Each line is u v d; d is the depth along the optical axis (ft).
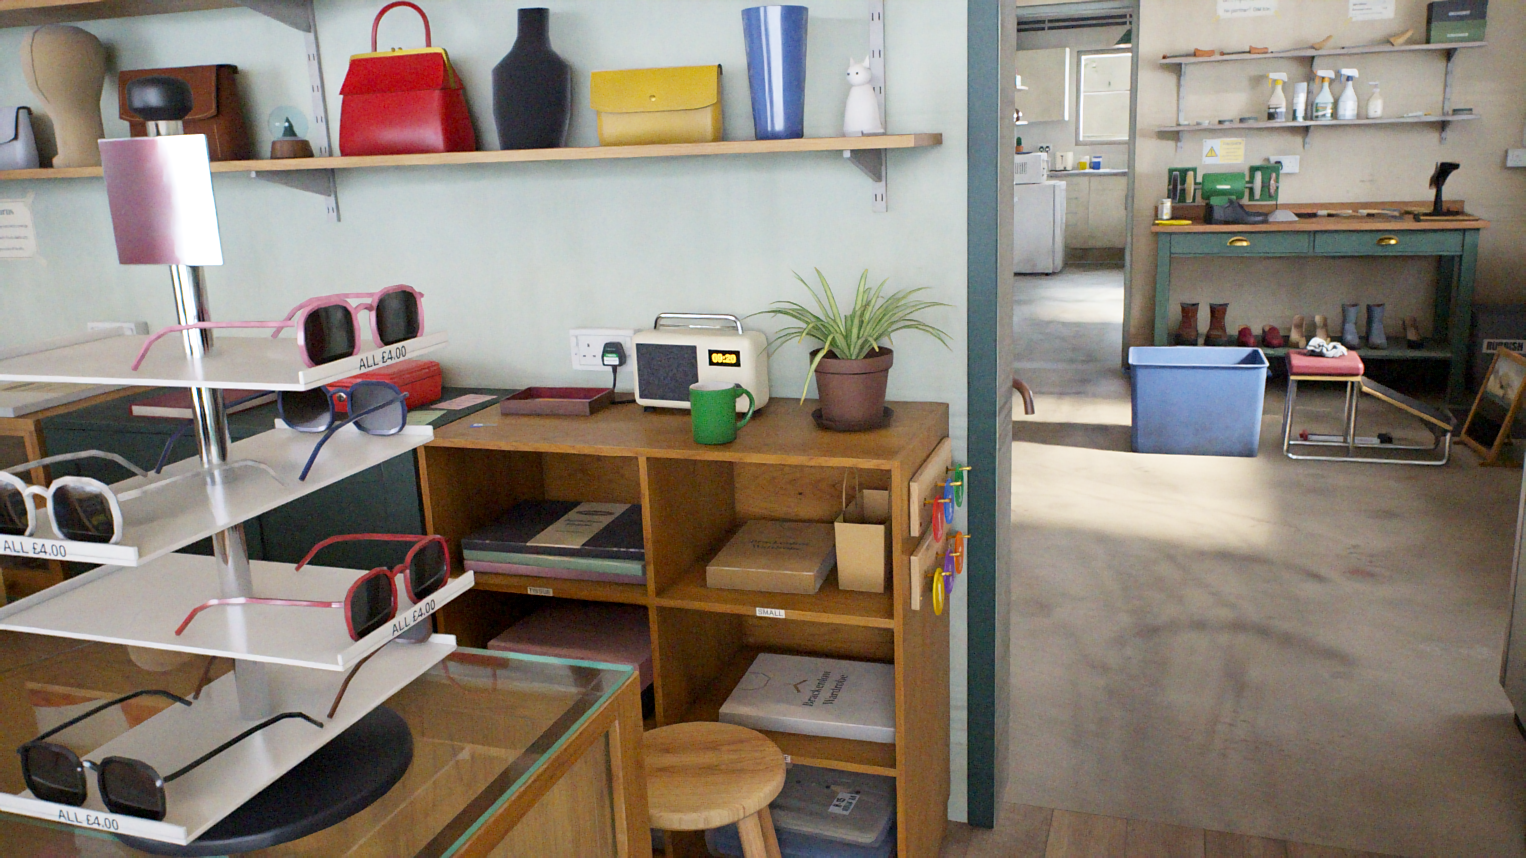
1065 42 40.469
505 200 8.236
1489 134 19.785
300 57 8.481
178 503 2.687
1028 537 13.872
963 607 7.883
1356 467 16.052
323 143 8.546
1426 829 7.959
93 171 8.237
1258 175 20.152
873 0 7.096
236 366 2.623
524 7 7.851
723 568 7.013
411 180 8.434
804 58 6.911
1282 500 14.816
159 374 2.564
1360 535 13.490
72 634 2.772
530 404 7.662
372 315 2.622
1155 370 16.734
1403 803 8.267
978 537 7.688
